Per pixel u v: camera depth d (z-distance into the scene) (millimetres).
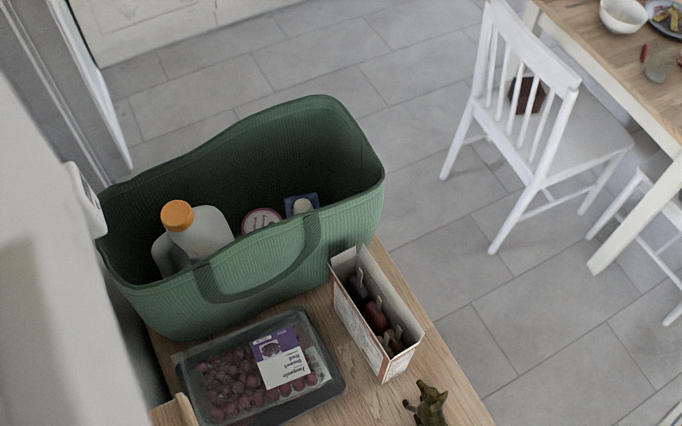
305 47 2489
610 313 1814
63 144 1608
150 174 704
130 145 2166
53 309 124
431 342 837
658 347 1746
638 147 2223
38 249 132
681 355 1729
